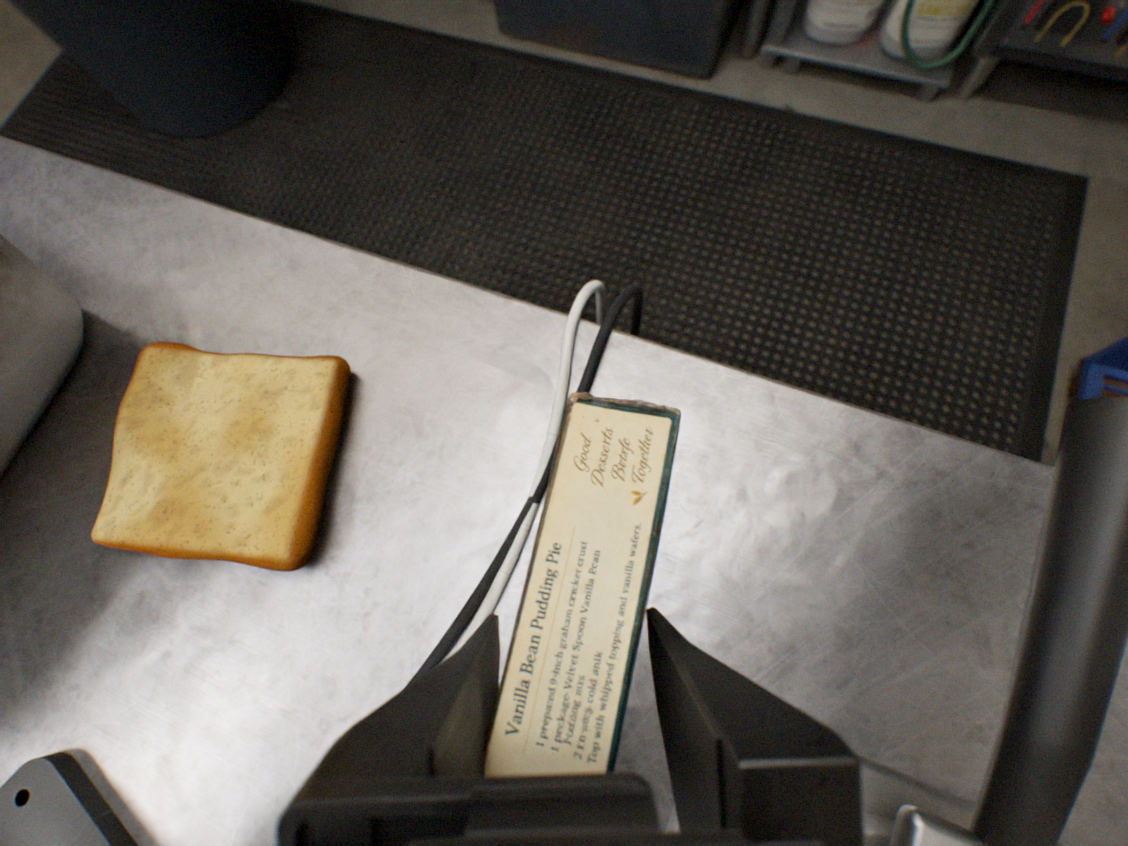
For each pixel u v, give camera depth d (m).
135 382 0.267
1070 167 1.190
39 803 0.223
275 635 0.245
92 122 1.478
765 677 0.224
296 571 0.253
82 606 0.257
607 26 1.306
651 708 0.224
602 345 0.268
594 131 1.323
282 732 0.233
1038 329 1.081
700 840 0.079
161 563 0.260
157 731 0.238
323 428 0.255
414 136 1.365
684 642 0.145
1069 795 0.147
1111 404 0.163
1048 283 1.106
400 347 0.283
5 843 0.220
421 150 1.347
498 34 1.451
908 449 0.246
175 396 0.266
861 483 0.243
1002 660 0.218
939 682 0.218
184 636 0.249
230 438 0.254
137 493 0.254
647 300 1.173
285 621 0.247
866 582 0.231
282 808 0.225
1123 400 0.161
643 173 1.271
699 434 0.256
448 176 1.317
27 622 0.257
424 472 0.262
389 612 0.244
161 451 0.255
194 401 0.265
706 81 1.345
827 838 0.095
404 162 1.340
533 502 0.247
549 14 1.333
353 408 0.275
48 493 0.276
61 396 0.292
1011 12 1.055
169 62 1.222
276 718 0.235
